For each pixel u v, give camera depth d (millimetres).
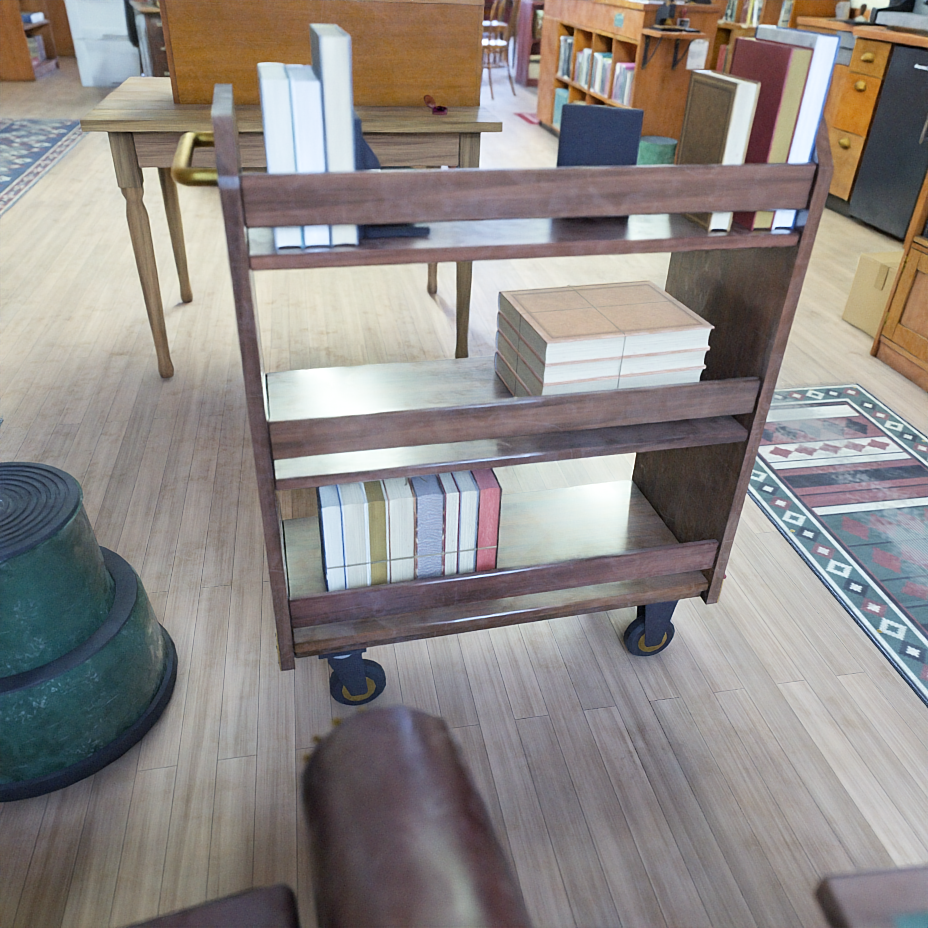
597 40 5086
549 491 1658
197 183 921
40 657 1209
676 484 1520
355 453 1164
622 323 1231
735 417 1299
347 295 3137
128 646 1297
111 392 2396
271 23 2197
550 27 5888
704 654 1578
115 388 2418
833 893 544
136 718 1334
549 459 1195
